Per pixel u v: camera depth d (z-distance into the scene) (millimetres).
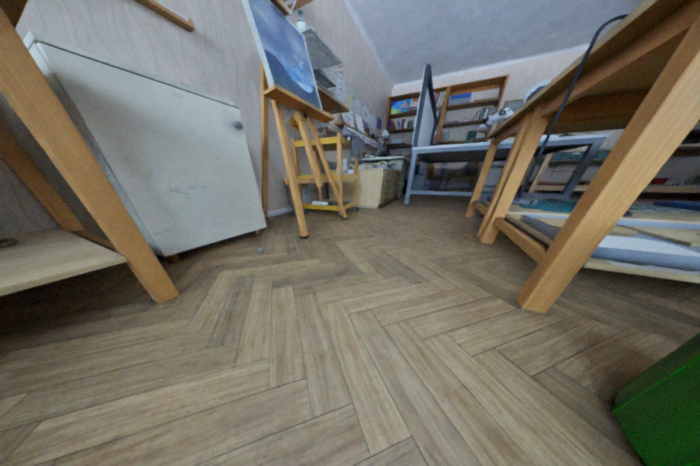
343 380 304
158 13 783
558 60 2659
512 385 295
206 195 747
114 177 540
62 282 598
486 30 2238
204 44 943
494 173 3197
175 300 506
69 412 265
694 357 192
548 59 2691
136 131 544
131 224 410
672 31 281
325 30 1678
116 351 358
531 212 869
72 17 622
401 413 261
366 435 240
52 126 305
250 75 1178
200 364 332
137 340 382
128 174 548
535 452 224
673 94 251
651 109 271
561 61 2652
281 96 800
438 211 1751
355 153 1354
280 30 831
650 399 216
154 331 404
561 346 362
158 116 578
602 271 642
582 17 2063
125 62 738
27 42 407
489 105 3141
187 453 225
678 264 339
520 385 295
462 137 3496
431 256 772
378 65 2837
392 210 1820
